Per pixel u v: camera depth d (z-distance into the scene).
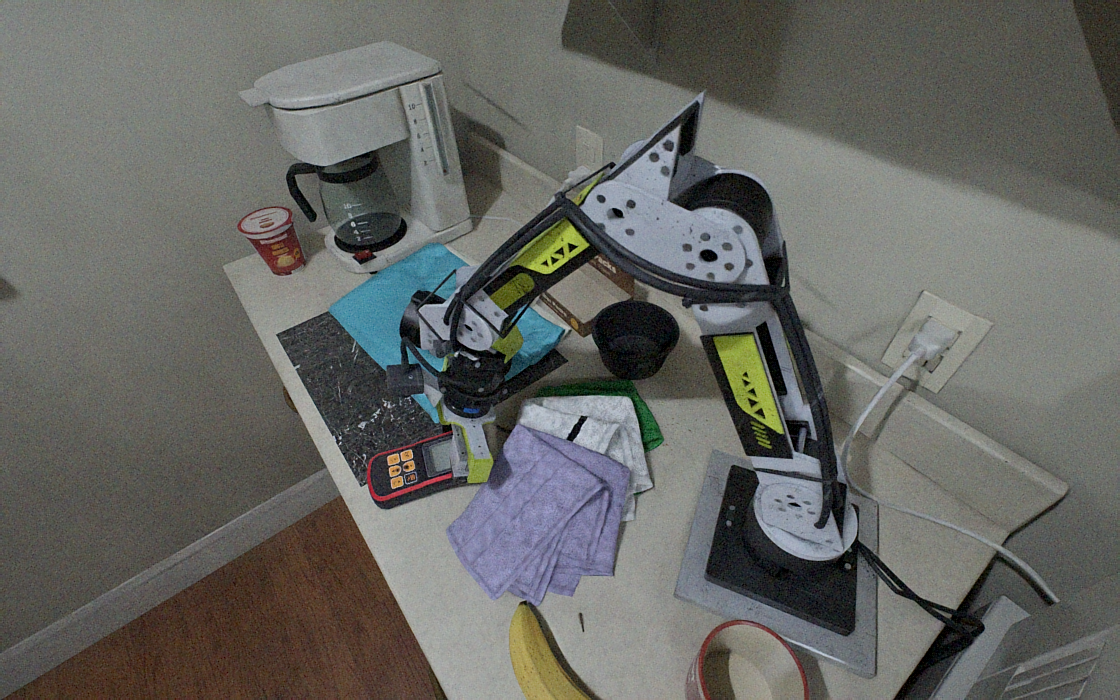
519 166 1.043
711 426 0.685
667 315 0.751
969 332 0.531
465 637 0.518
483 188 1.164
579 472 0.552
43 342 0.927
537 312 0.846
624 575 0.555
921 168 0.500
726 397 0.391
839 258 0.614
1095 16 0.366
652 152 0.286
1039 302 0.474
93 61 0.768
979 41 0.422
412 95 0.804
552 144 0.975
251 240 0.888
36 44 0.724
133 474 1.177
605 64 0.768
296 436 1.411
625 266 0.289
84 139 0.810
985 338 0.526
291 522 1.566
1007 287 0.489
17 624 1.206
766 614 0.507
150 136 0.858
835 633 0.493
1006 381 0.530
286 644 1.337
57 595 1.229
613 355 0.699
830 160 0.567
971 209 0.483
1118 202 0.402
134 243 0.928
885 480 0.620
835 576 0.516
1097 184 0.407
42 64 0.738
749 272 0.312
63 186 0.826
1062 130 0.408
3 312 0.868
